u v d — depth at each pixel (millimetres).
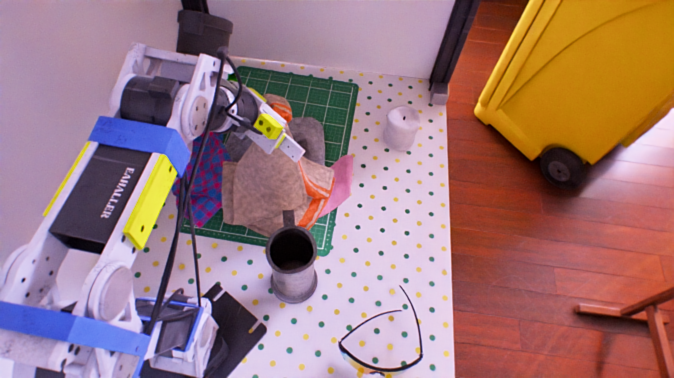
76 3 578
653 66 1421
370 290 801
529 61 1769
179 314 481
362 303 788
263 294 787
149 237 830
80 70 603
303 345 746
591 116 1691
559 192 1972
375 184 917
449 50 946
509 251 1812
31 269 339
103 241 346
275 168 758
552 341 1636
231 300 768
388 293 800
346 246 843
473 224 1867
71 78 585
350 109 1014
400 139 932
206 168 891
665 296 1455
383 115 1013
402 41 988
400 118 925
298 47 1035
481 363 1582
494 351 1606
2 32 463
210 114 457
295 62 1076
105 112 677
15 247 519
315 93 1033
